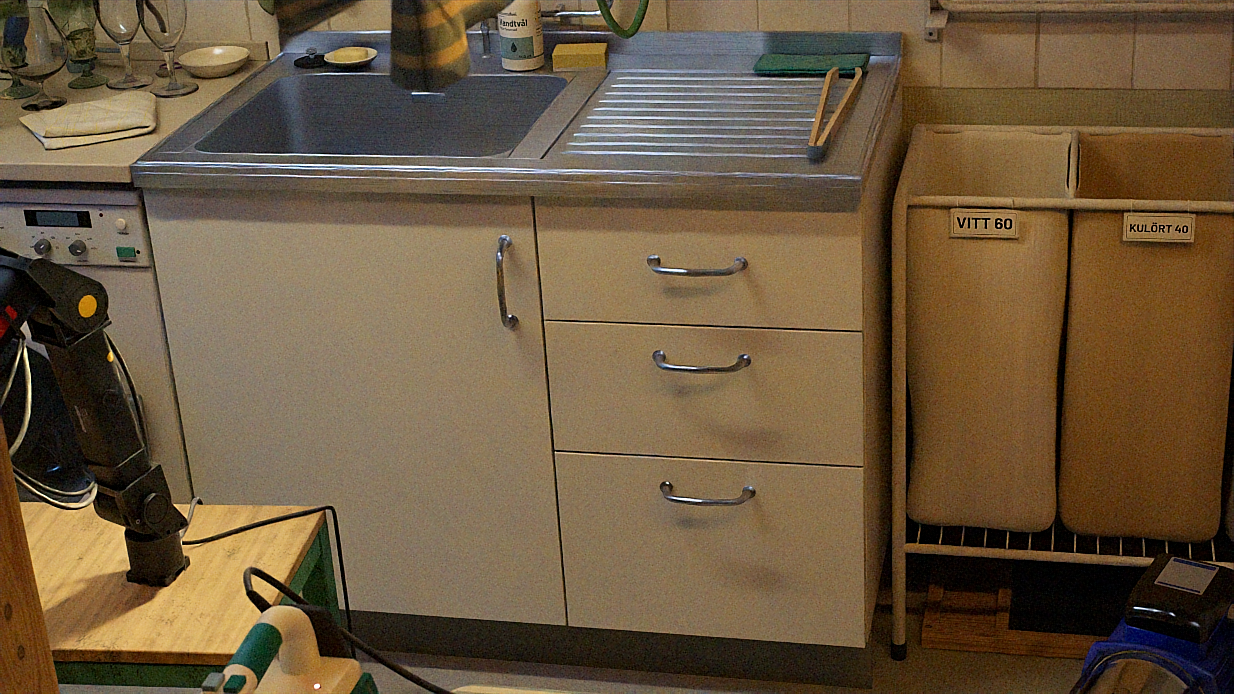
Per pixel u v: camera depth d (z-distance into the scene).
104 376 2.068
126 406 2.102
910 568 3.461
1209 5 3.045
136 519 2.139
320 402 3.056
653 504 2.997
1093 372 2.954
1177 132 3.111
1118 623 3.232
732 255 2.794
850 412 2.856
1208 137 3.105
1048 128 3.157
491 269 2.891
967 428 3.009
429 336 2.962
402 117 3.321
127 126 3.051
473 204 2.853
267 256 2.968
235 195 2.936
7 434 3.386
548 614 3.126
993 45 3.187
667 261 2.821
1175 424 2.957
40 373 3.607
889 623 3.302
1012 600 3.317
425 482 3.074
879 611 3.338
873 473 3.018
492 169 2.803
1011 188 3.206
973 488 3.062
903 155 3.301
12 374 1.923
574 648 3.226
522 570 3.102
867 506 2.947
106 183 3.014
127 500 2.123
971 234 2.897
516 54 3.250
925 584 3.409
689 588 3.046
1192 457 2.975
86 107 3.164
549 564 3.086
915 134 3.155
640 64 3.261
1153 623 2.855
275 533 2.295
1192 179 3.139
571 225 2.832
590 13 3.282
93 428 2.084
